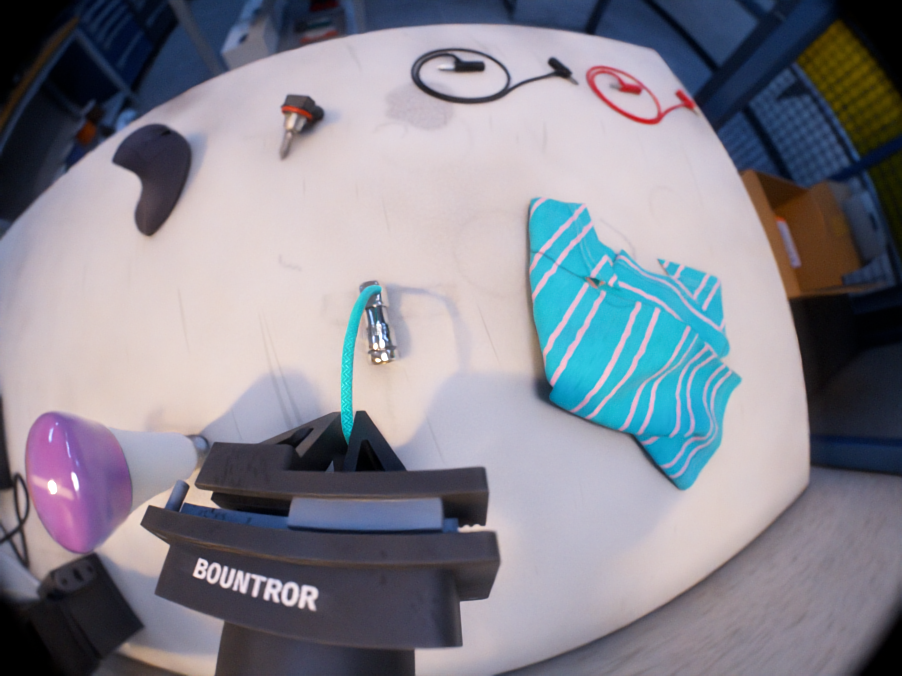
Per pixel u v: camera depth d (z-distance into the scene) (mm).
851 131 388
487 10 1450
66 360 172
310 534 60
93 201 194
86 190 194
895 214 341
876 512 110
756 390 229
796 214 430
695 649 133
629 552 200
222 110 220
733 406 224
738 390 227
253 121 220
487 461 201
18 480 134
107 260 190
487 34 260
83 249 187
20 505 129
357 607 50
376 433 116
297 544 58
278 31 969
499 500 198
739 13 1025
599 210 234
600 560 197
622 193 239
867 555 86
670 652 143
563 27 1486
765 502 216
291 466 79
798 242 446
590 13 1339
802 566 137
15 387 152
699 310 225
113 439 91
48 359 167
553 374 188
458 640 52
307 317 202
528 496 200
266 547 56
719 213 253
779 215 479
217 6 1346
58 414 66
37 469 50
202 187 207
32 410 155
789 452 227
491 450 202
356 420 122
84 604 99
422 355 206
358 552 58
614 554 198
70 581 97
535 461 203
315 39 944
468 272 216
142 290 191
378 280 194
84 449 69
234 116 219
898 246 348
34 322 167
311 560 55
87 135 835
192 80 1199
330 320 204
